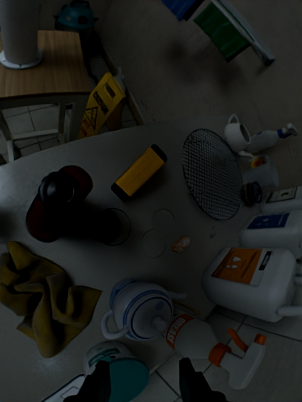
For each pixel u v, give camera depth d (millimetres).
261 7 410
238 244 548
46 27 981
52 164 298
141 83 1260
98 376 68
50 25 982
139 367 220
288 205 550
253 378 189
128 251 345
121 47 1221
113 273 319
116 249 333
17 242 230
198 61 817
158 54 994
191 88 949
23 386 165
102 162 352
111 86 779
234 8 491
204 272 436
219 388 201
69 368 224
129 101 1470
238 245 547
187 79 937
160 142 444
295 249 378
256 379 183
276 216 495
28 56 296
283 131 562
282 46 458
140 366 221
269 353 222
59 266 271
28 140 1007
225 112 856
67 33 393
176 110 1125
